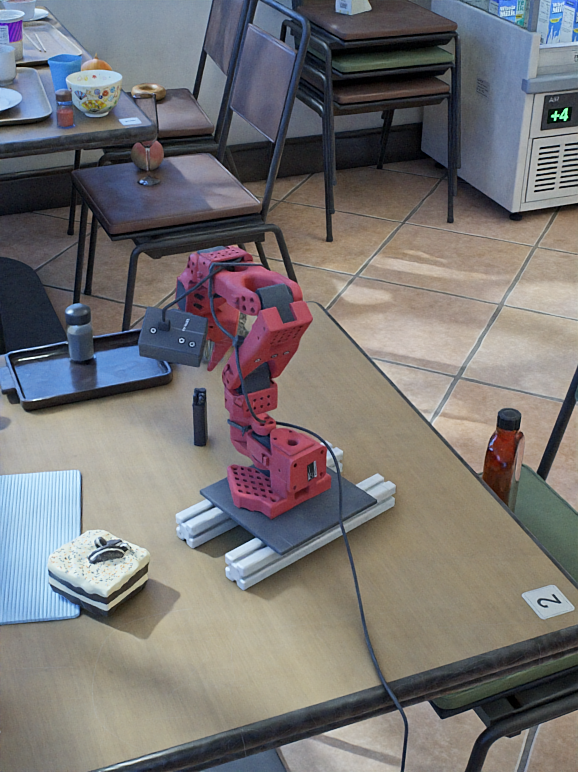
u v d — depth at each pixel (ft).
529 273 11.239
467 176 12.864
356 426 4.537
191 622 3.559
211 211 8.595
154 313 3.857
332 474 4.051
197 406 4.305
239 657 3.431
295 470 3.749
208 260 3.806
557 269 11.329
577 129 11.909
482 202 12.829
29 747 3.119
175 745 3.135
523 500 5.489
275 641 3.492
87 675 3.357
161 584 3.711
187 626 3.543
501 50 11.707
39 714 3.223
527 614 3.609
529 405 9.116
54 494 4.103
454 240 11.903
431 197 12.935
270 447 3.852
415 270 11.258
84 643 3.472
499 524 4.006
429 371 9.570
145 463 4.298
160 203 8.653
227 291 3.656
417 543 3.910
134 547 3.668
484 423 8.879
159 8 11.912
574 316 10.459
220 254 3.848
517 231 12.134
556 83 11.469
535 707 4.576
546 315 10.467
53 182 12.359
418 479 4.233
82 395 4.646
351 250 11.650
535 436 8.729
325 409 4.643
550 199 12.256
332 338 5.162
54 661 3.404
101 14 11.711
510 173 12.003
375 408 4.655
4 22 8.854
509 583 3.736
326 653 3.450
